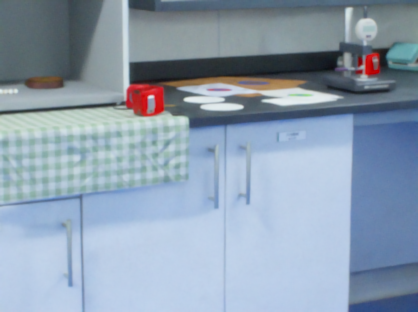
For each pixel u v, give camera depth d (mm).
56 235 2777
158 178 2825
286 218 3083
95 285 2850
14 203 2733
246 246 3039
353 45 3329
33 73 3340
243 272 3049
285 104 3045
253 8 3420
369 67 3674
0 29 3270
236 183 2990
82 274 2841
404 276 4190
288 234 3095
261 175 3021
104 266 2852
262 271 3077
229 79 3547
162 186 2889
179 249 2944
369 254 3979
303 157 3074
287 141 3039
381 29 3946
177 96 3208
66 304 2822
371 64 3678
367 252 3973
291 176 3066
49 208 2755
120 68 3049
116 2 3032
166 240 2922
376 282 4133
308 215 3115
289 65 3777
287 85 3424
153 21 3538
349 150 3141
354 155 3874
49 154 2677
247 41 3707
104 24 3120
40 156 2667
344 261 3200
